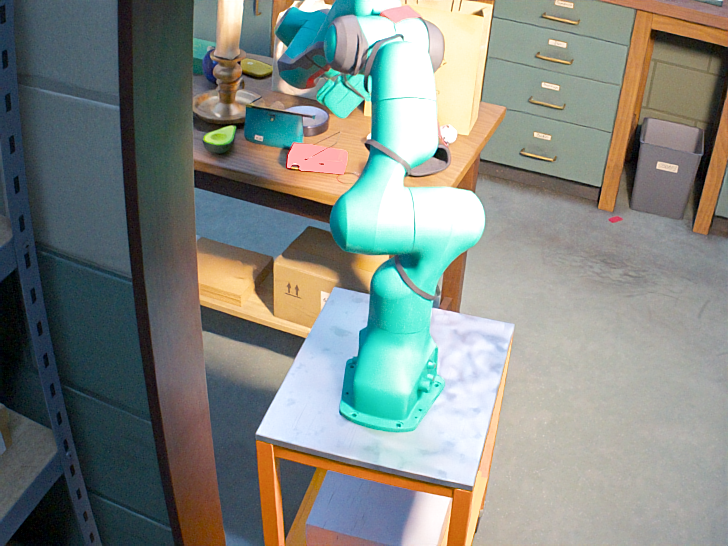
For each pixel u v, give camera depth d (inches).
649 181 144.02
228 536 80.54
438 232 59.89
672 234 142.25
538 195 146.93
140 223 38.27
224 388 98.38
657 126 150.06
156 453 45.34
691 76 156.24
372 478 60.44
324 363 67.64
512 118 142.05
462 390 67.45
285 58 75.62
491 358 71.17
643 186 144.65
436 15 86.76
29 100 37.41
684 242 140.65
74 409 46.55
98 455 47.93
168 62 37.41
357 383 62.75
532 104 140.25
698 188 157.06
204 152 81.82
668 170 142.44
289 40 79.12
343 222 58.38
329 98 83.99
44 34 35.63
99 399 45.50
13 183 35.83
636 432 102.44
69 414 46.92
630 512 91.50
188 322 45.03
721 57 153.42
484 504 85.41
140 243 38.71
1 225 37.29
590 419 103.42
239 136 85.43
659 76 157.59
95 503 50.48
